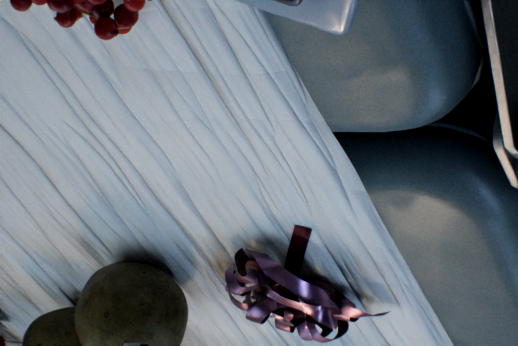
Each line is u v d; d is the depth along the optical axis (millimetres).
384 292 676
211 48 529
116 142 634
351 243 639
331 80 525
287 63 519
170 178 648
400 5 473
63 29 557
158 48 543
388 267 649
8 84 618
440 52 496
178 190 656
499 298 644
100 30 509
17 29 570
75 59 575
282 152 587
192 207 666
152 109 590
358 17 482
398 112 530
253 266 701
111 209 703
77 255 780
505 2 507
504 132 521
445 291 657
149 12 522
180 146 615
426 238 615
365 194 593
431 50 493
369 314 676
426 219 599
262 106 555
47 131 649
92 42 558
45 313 838
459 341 704
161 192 664
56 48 573
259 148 590
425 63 498
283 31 506
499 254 607
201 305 782
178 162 631
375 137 588
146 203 681
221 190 639
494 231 591
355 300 698
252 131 578
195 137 601
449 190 575
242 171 616
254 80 539
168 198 667
